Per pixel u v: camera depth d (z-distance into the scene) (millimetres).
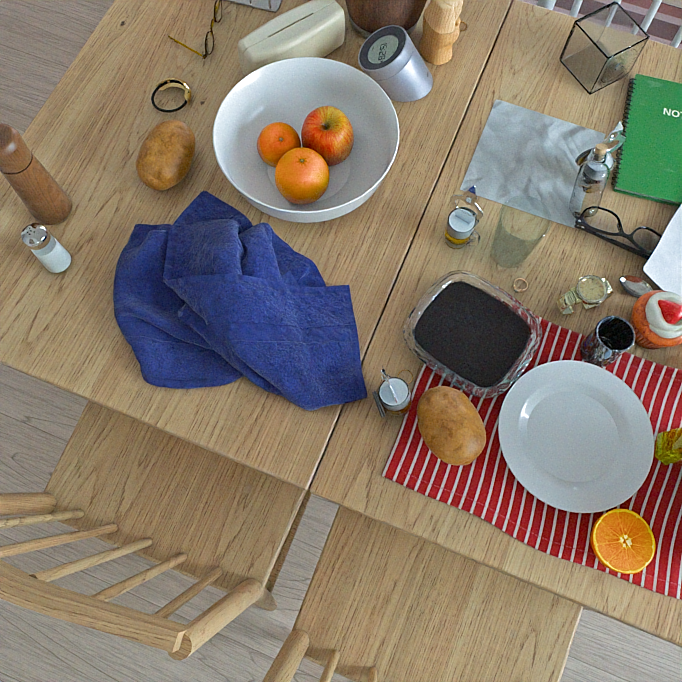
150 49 1041
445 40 981
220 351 836
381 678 1006
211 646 1435
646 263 886
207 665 1423
